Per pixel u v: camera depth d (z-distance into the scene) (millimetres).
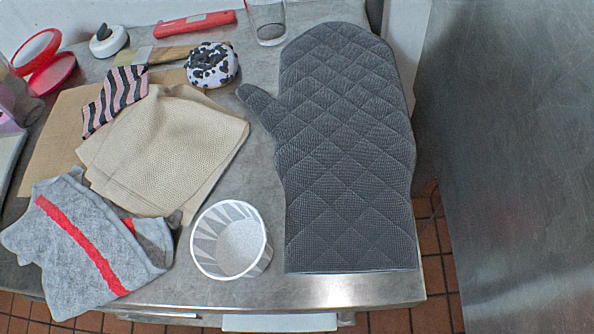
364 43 436
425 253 1175
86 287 309
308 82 415
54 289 307
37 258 327
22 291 335
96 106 447
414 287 293
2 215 390
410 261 293
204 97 435
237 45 495
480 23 365
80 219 327
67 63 541
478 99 405
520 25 280
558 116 243
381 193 328
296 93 409
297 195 341
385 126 368
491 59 354
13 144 445
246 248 326
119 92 443
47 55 457
